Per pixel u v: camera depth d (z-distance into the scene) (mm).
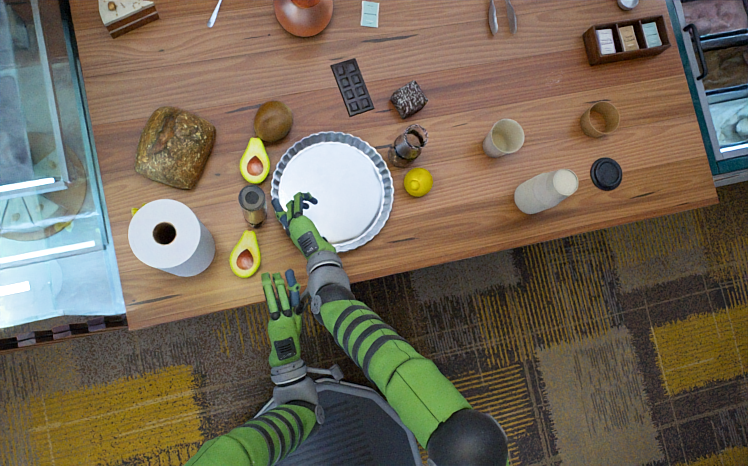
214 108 1418
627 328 2496
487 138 1459
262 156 1390
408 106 1437
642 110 1590
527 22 1569
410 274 2383
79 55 1385
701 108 1671
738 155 1675
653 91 1602
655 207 1563
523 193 1453
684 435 2480
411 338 2354
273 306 1086
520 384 2399
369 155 1455
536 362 2420
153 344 2206
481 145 1510
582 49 1584
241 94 1432
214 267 1376
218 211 1392
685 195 1580
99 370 2168
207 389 2217
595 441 2419
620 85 1589
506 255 2453
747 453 2513
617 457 2425
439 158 1489
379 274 1432
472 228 1481
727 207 2633
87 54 1388
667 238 2572
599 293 2495
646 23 1597
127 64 1399
